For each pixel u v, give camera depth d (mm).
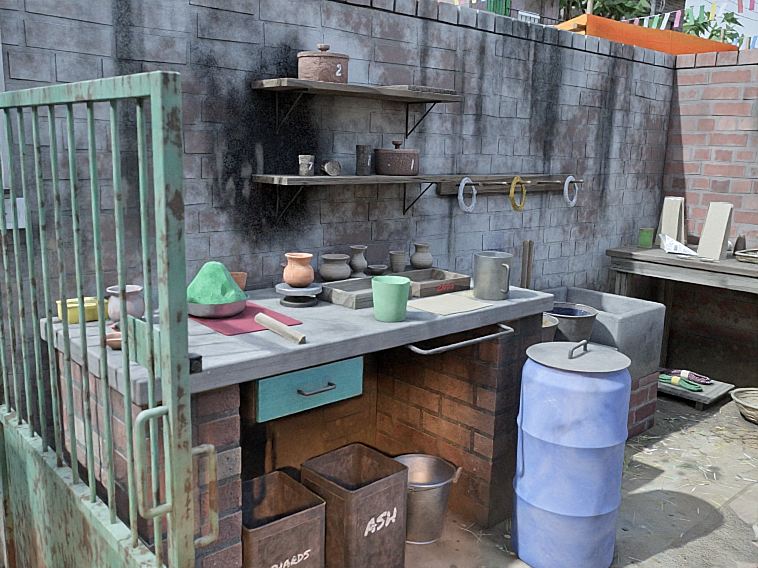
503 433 2489
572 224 3772
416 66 2818
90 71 1981
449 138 3016
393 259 2729
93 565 1451
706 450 3259
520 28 3203
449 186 3021
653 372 3415
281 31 2373
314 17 2453
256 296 2341
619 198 4053
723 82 4032
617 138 3930
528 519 2284
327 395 1874
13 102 1447
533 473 2246
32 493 1759
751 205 3995
